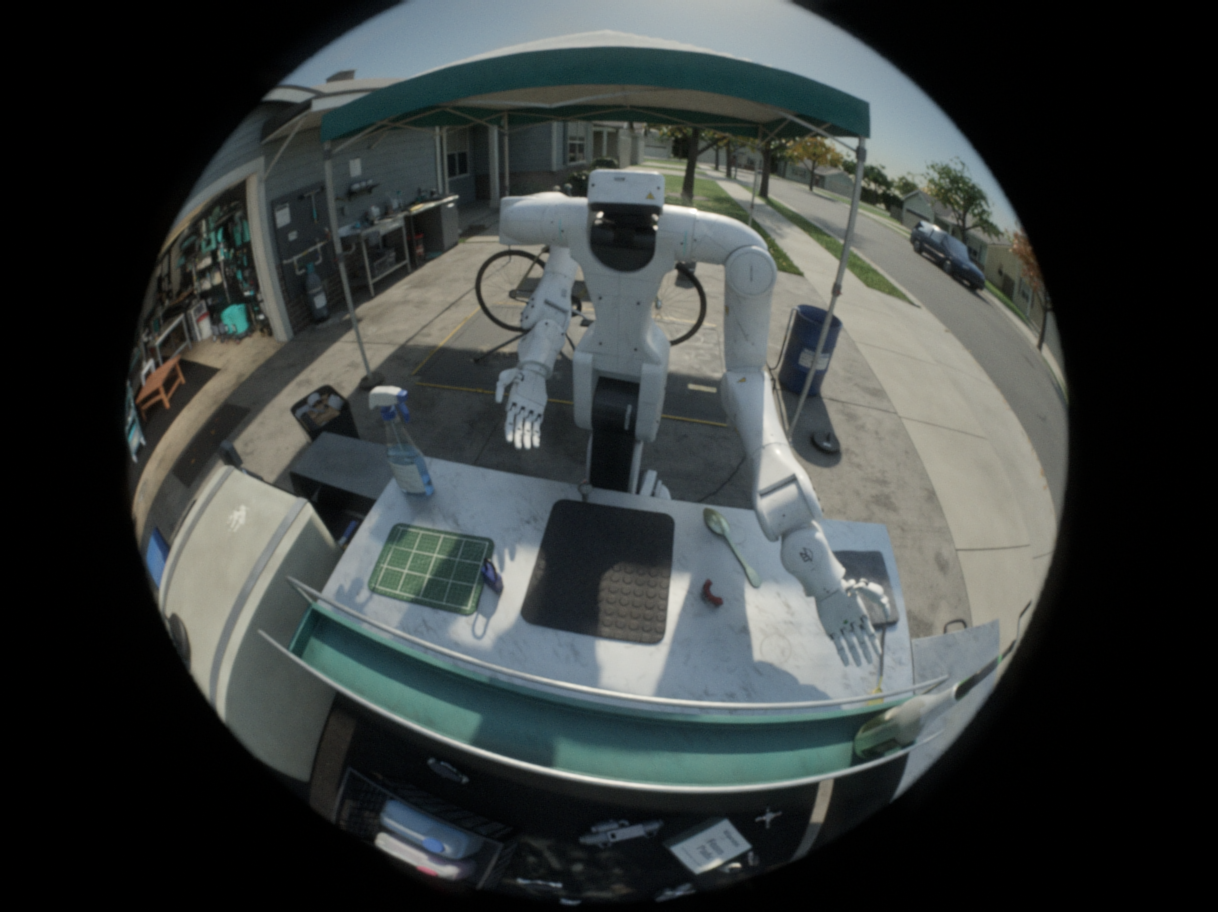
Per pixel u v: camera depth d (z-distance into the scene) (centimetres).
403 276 478.4
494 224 708.5
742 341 72.8
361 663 51.8
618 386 94.5
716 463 224.6
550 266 91.6
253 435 229.9
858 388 294.4
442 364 299.0
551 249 93.8
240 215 259.0
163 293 396.9
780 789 60.8
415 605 65.6
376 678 50.3
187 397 271.7
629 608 67.5
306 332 361.3
